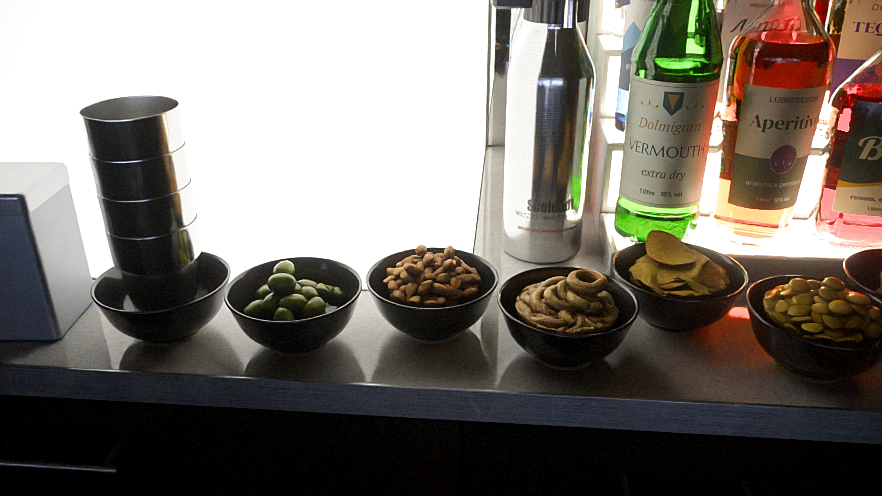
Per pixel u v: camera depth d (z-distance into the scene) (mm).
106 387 619
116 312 598
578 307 589
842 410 562
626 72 797
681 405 574
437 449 640
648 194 726
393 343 648
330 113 660
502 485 651
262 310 620
